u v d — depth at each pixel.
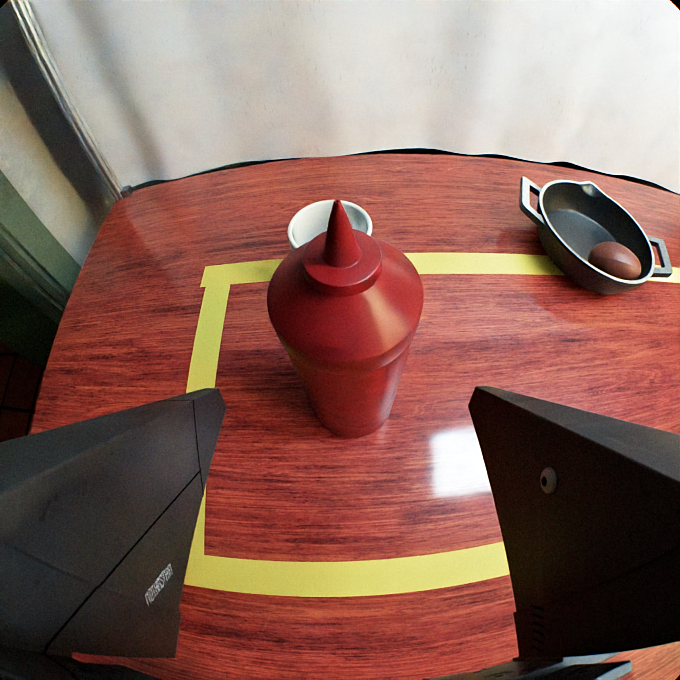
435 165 0.502
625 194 0.476
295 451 0.312
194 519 0.085
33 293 0.620
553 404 0.077
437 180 0.482
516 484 0.076
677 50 0.220
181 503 0.078
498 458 0.089
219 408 0.113
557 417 0.065
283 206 0.470
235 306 0.393
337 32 0.331
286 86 0.408
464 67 0.375
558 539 0.053
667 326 0.341
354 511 0.283
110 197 0.802
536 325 0.357
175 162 0.507
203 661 0.212
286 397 0.338
